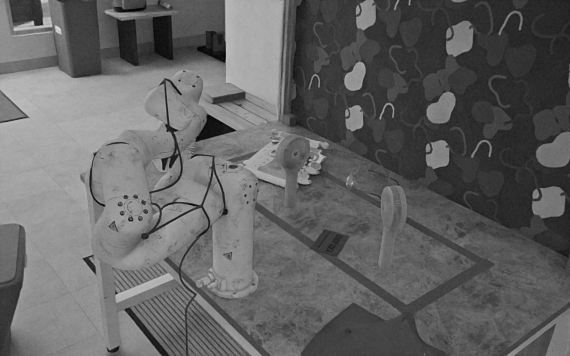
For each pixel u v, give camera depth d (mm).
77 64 4970
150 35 5723
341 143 2162
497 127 1643
